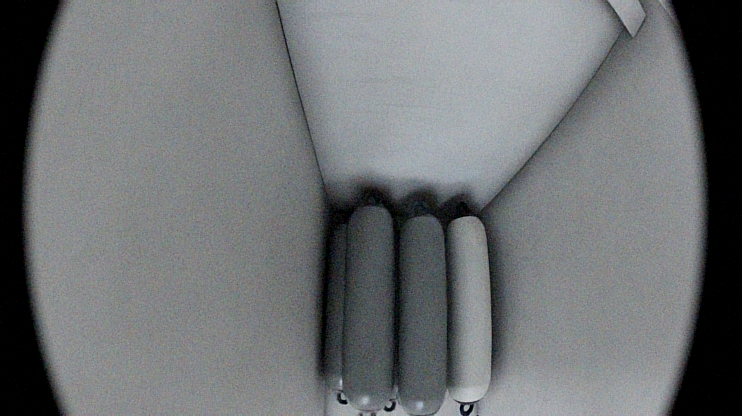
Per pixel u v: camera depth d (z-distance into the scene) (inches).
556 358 7.60
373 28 6.82
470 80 8.18
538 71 6.70
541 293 10.10
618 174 4.48
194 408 2.46
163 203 2.40
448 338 13.62
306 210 11.81
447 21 6.21
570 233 7.98
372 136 11.99
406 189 16.94
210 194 3.77
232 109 4.36
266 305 6.56
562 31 4.71
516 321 12.40
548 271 9.67
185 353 2.60
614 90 4.09
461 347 12.13
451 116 10.18
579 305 6.66
